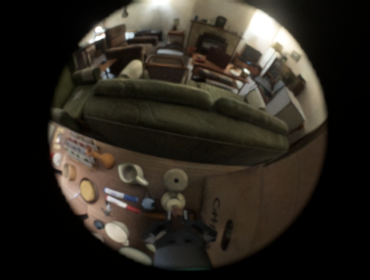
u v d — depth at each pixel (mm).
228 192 188
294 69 1141
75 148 236
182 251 60
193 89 397
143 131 382
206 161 704
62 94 510
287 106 811
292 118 848
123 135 446
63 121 406
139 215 246
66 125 454
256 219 88
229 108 414
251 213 104
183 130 377
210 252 123
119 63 1225
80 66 1180
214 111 436
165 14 1472
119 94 352
